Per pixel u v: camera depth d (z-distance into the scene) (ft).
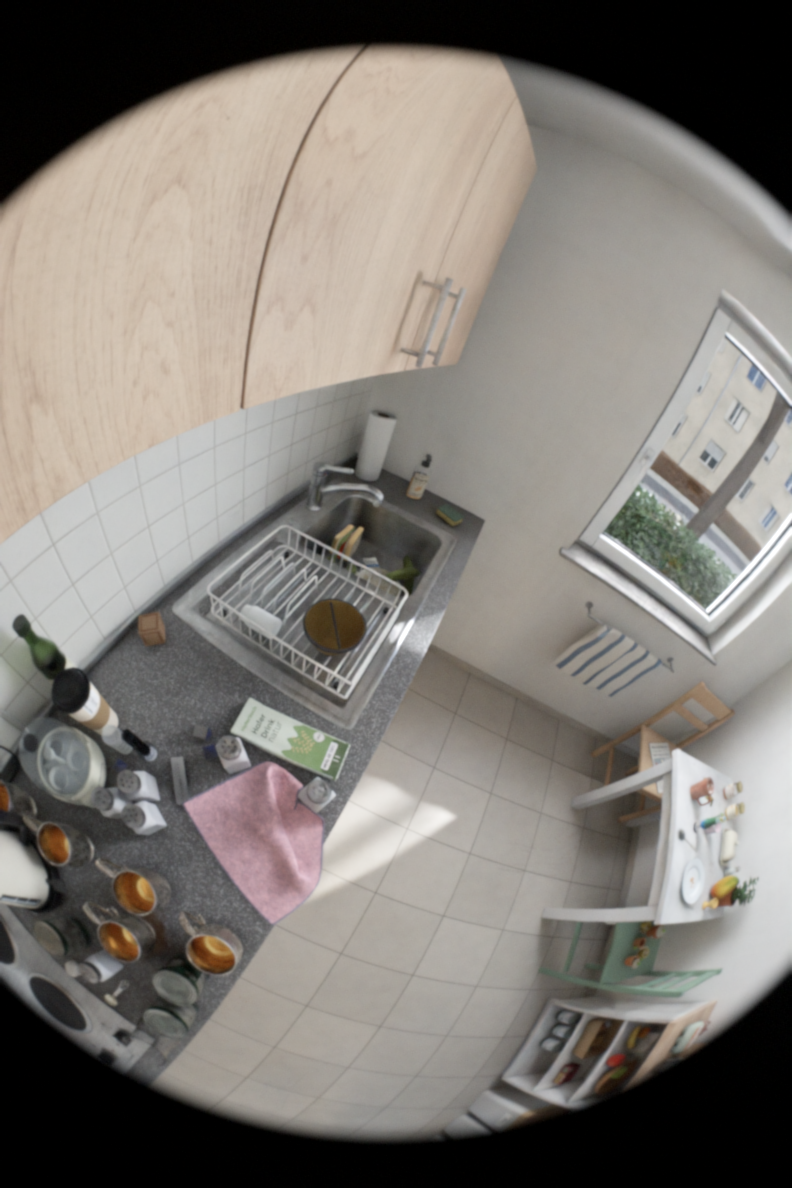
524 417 3.323
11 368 0.211
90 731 1.502
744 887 1.329
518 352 2.878
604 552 4.152
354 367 1.296
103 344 0.367
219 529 2.688
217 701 1.974
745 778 2.821
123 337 0.398
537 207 1.602
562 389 2.932
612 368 2.522
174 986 0.538
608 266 1.781
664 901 1.801
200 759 1.699
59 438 0.398
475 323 2.843
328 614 2.418
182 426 0.708
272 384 0.927
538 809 4.760
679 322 1.784
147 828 1.178
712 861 2.099
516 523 4.192
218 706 1.956
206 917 1.075
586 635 4.526
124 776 1.227
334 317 0.952
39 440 0.354
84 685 1.255
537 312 2.494
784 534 2.487
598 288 2.013
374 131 0.295
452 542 3.765
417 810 4.406
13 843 0.616
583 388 2.816
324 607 2.379
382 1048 1.479
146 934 0.765
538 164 1.128
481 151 0.580
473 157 0.608
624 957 1.841
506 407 3.339
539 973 2.601
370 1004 2.125
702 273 1.207
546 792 5.005
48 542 1.163
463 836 4.252
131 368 0.467
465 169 0.675
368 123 0.252
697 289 1.388
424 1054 1.400
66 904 0.683
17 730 1.148
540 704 6.064
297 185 0.386
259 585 2.623
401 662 2.584
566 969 2.279
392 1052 1.421
